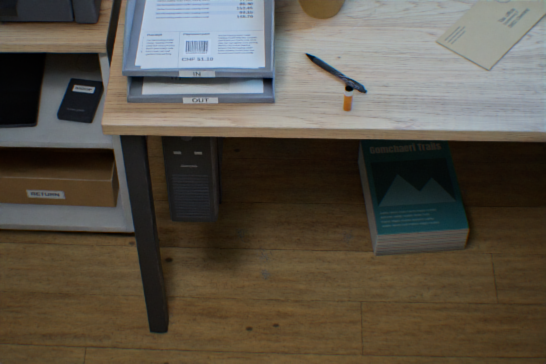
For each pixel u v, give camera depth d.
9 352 2.434
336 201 2.679
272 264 2.564
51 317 2.491
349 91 1.833
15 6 2.059
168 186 2.088
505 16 2.008
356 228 2.622
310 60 1.955
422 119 1.851
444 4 2.040
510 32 1.979
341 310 2.472
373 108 1.872
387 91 1.897
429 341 2.408
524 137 1.835
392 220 2.527
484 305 2.463
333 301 2.489
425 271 2.532
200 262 2.576
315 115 1.867
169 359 2.407
